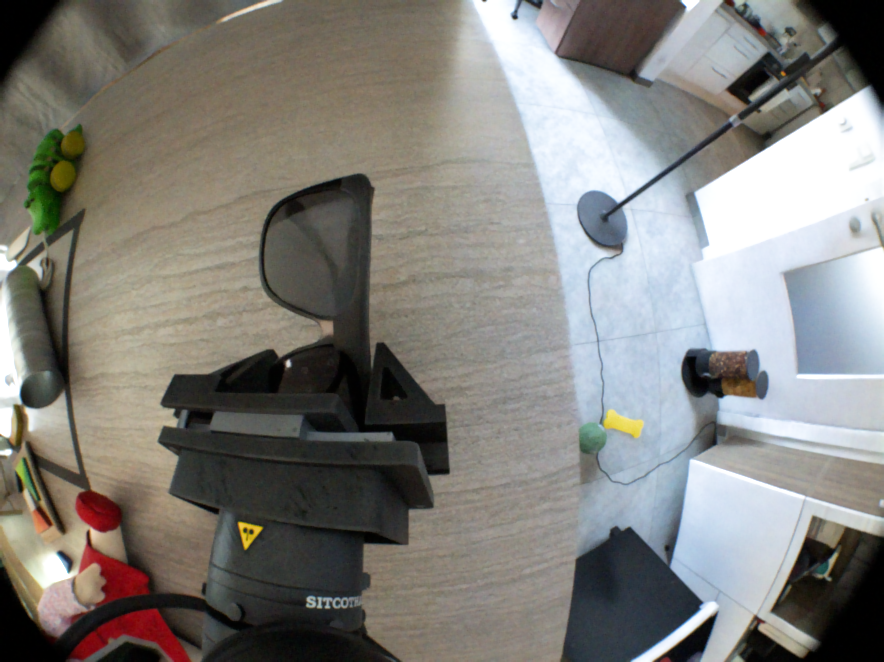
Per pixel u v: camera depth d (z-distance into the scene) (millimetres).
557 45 1154
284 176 214
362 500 72
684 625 385
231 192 210
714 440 1129
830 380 450
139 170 205
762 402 839
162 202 205
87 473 171
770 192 681
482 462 207
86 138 201
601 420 1086
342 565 72
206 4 186
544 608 197
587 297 1129
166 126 211
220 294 204
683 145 1275
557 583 201
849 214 262
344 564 73
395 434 118
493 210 223
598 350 1110
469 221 220
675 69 1140
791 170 526
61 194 184
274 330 205
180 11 170
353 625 62
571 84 1239
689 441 1117
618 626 552
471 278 217
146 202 204
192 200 207
